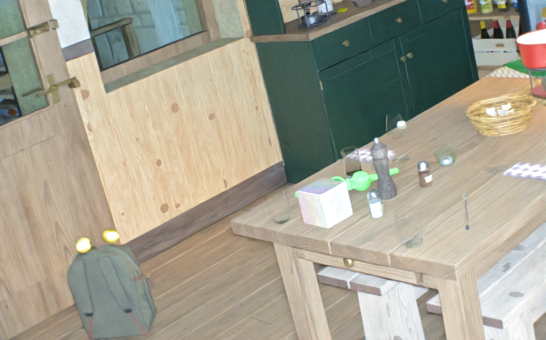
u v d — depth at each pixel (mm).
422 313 3408
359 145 4940
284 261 2765
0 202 3941
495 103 3058
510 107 2984
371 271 2471
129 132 4466
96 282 3709
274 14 4749
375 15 4951
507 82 3450
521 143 2775
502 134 2879
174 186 4677
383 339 3045
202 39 5003
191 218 4766
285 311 3702
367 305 3038
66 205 4177
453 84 5489
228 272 4214
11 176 3972
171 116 4634
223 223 4838
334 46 4747
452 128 3079
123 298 3687
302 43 4676
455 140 2953
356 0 5094
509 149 2751
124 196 4471
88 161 4249
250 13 4888
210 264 4350
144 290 3768
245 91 4960
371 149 2574
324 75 4711
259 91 5029
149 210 4579
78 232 4231
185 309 3935
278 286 3944
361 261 2358
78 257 3725
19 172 3998
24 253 4039
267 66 4953
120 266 3658
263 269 4153
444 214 2406
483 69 6106
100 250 3706
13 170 3977
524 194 2397
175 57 4847
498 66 6090
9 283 3993
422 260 2183
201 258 4447
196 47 4979
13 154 3973
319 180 2597
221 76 4839
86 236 4262
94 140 4332
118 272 3669
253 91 4999
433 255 2187
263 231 2632
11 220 3984
